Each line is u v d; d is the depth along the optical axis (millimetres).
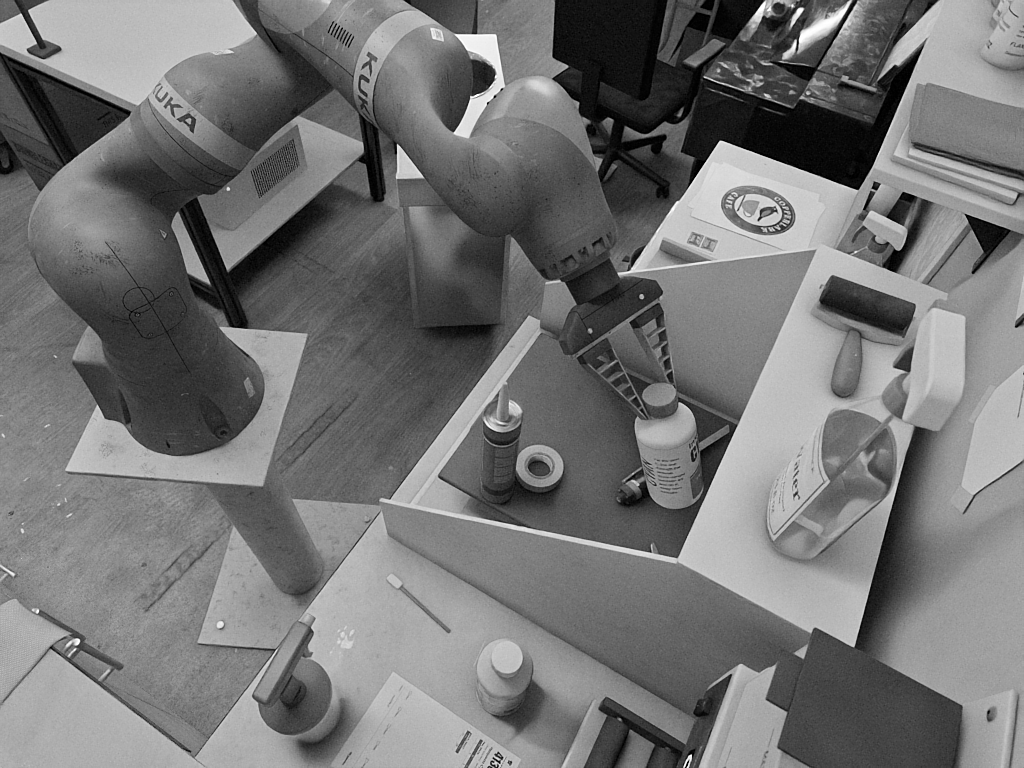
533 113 673
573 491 1045
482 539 885
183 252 2345
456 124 791
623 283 766
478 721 950
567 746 938
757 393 771
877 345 821
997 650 488
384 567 1069
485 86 2287
